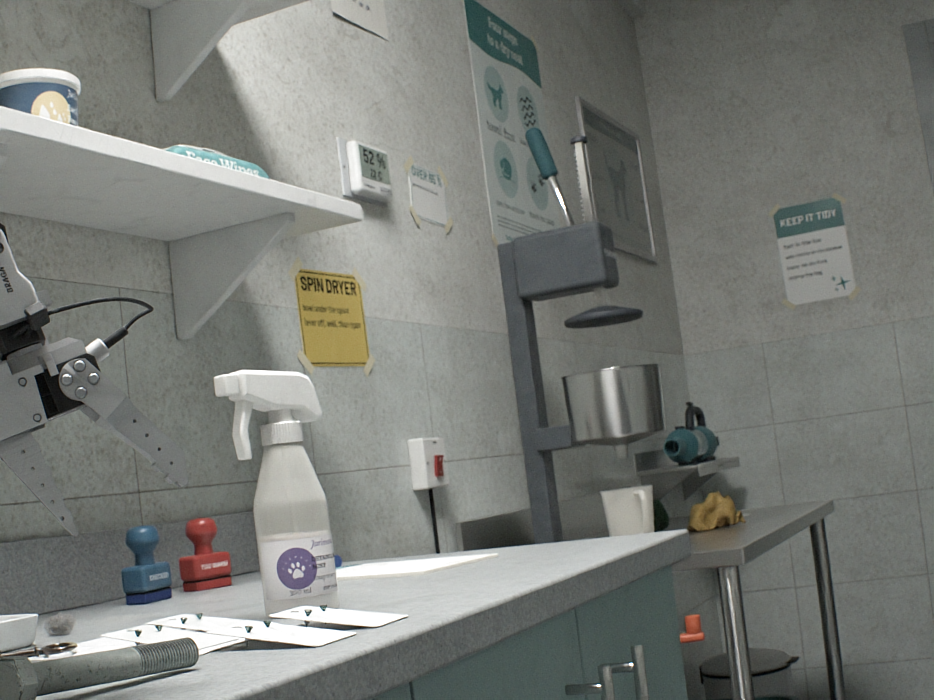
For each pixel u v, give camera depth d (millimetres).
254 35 1845
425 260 2264
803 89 3702
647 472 3189
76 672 643
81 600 1313
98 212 1374
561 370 2819
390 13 2291
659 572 1368
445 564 1290
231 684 646
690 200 3843
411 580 1187
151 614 1130
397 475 2041
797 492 3666
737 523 2449
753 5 3776
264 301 1764
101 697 644
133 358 1483
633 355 3344
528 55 2951
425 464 2074
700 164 3833
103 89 1504
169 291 1568
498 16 2813
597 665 1150
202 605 1171
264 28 1874
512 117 2785
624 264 3400
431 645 809
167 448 658
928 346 3518
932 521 3492
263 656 748
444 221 2362
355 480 1916
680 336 3828
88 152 1140
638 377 2195
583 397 2209
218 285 1539
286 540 963
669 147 3878
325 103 2014
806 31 3703
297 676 665
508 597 934
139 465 1462
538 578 1046
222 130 1731
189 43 1576
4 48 1351
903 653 3509
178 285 1566
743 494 3736
